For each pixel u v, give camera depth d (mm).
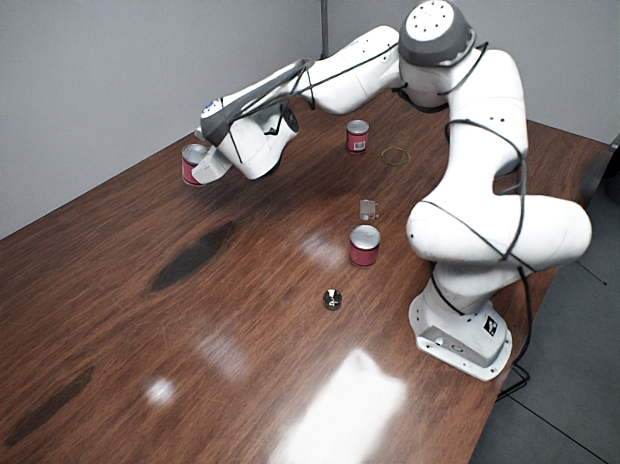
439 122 1263
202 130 629
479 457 1218
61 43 875
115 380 713
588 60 1030
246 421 651
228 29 1210
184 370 719
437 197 487
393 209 989
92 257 928
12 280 892
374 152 1167
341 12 1474
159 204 1051
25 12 799
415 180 1065
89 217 1029
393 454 606
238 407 667
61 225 1012
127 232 982
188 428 648
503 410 1310
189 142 1258
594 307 1561
